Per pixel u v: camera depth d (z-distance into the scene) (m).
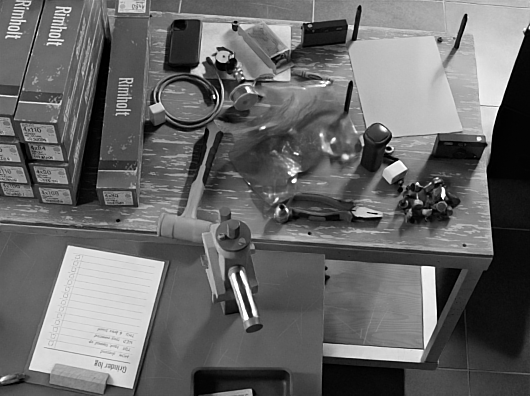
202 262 1.761
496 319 2.791
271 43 2.245
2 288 1.894
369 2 3.486
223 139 2.133
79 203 2.024
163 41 2.288
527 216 2.996
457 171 2.111
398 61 2.282
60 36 1.886
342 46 2.302
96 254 1.941
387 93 2.224
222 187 2.062
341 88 2.229
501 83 3.297
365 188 2.076
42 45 1.871
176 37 2.279
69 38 1.884
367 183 2.083
